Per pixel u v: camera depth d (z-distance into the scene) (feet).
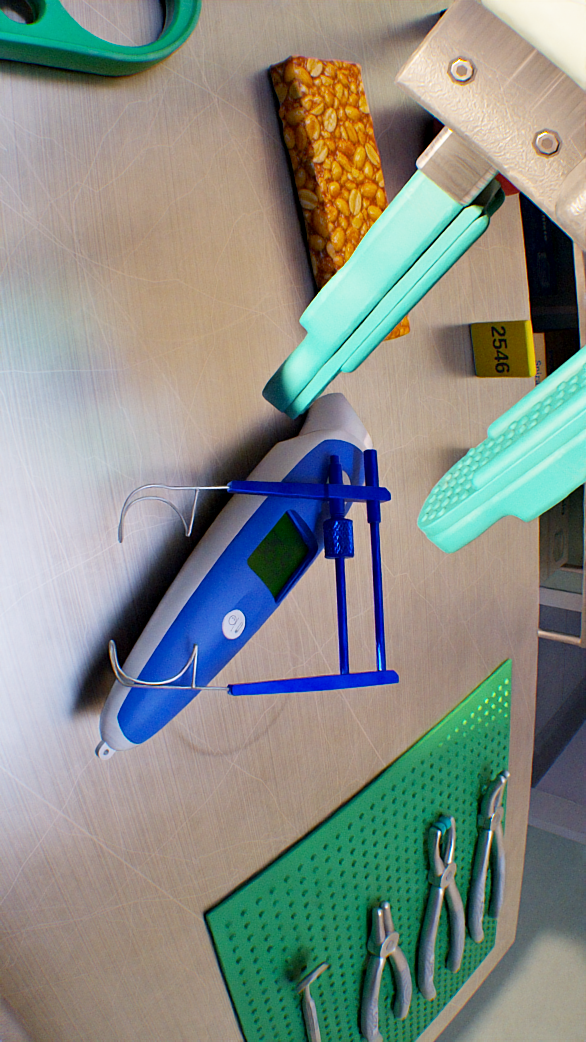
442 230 0.388
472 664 1.261
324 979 1.027
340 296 0.444
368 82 0.870
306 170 0.761
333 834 0.983
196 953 0.806
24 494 0.591
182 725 0.755
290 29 0.750
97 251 0.613
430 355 1.041
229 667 0.800
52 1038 0.640
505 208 1.192
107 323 0.632
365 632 0.992
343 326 0.456
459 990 1.538
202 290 0.710
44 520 0.608
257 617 0.694
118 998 0.712
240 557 0.680
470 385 1.141
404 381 0.996
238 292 0.747
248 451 0.786
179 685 0.640
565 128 0.293
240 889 0.850
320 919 0.989
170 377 0.695
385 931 1.102
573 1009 5.186
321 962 1.012
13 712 0.599
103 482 0.651
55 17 0.497
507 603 1.344
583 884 6.791
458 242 0.390
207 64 0.669
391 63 0.904
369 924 1.106
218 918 0.818
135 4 0.588
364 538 0.964
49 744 0.630
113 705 0.619
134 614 0.693
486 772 1.368
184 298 0.695
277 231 0.779
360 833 1.038
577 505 6.526
